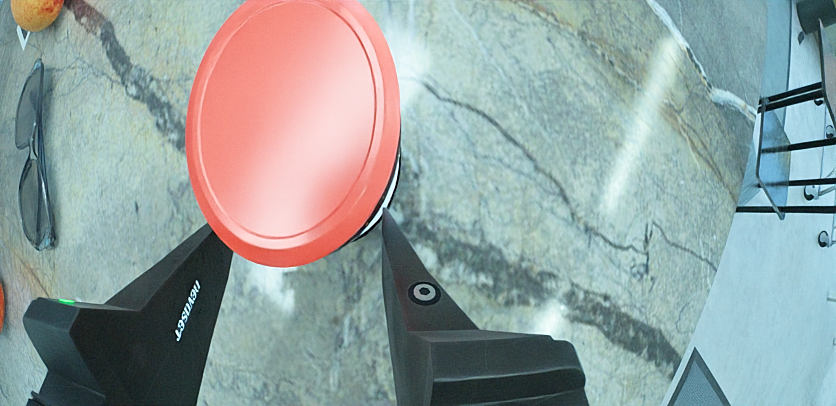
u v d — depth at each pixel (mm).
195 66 190
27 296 185
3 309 173
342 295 197
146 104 189
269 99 93
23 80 178
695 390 1060
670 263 205
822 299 1125
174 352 86
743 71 205
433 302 84
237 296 195
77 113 185
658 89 202
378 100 93
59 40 181
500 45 197
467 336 63
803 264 1098
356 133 94
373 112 94
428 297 85
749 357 1082
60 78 183
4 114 177
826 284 1126
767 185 728
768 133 725
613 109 201
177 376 87
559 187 200
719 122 205
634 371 206
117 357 61
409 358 76
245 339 195
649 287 204
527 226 200
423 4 195
